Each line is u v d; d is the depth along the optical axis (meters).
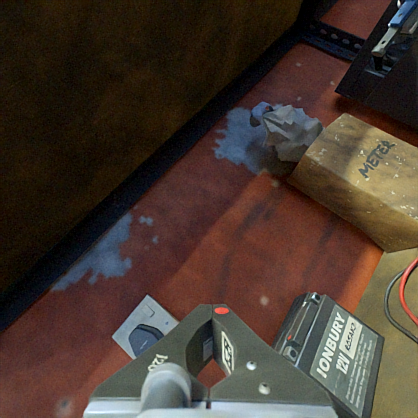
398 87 0.493
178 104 0.491
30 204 0.344
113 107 0.359
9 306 0.412
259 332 0.411
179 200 0.512
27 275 0.428
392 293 0.358
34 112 0.274
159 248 0.469
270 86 0.655
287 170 0.545
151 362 0.096
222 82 0.584
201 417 0.059
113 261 0.458
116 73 0.329
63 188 0.376
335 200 0.420
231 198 0.515
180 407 0.068
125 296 0.433
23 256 0.395
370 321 0.360
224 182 0.530
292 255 0.466
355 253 0.469
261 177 0.537
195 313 0.142
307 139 0.418
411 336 0.278
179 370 0.076
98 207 0.477
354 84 0.540
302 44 0.728
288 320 0.347
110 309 0.424
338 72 0.679
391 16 0.425
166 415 0.060
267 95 0.641
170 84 0.433
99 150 0.389
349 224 0.493
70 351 0.398
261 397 0.078
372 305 0.380
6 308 0.411
